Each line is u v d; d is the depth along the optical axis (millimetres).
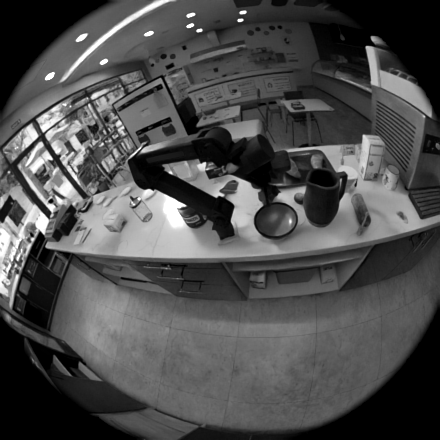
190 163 919
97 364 1075
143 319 1425
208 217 569
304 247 526
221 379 900
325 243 506
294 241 553
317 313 1044
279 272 1002
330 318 972
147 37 2500
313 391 602
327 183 514
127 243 806
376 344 619
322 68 4322
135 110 1989
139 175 472
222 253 614
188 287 1104
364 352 635
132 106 1938
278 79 3625
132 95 1807
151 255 707
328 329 921
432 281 550
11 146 4601
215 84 4024
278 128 3087
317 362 774
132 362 1102
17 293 1066
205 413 670
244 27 3664
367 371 493
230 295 1130
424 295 553
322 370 708
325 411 398
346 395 428
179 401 781
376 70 335
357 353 665
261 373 864
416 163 333
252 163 363
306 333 973
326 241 508
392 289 831
